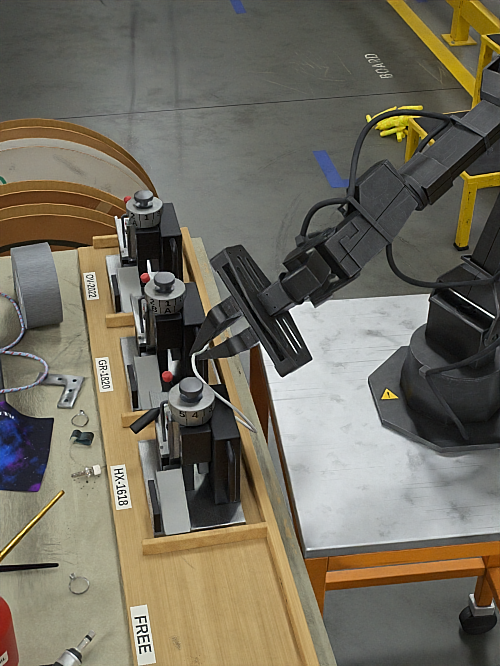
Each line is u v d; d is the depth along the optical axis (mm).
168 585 1068
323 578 1177
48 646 1028
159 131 3766
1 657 965
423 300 1528
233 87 4083
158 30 4555
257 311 1090
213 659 997
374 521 1178
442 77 4189
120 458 1216
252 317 1108
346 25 4634
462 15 4391
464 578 2144
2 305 1488
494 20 4124
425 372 1263
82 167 2235
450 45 4453
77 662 997
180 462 1146
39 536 1142
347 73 4208
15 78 4123
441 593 2112
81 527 1153
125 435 1247
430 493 1215
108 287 1496
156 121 3832
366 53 4379
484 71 1137
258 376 1561
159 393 1233
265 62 4287
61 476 1216
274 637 1019
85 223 1992
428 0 4907
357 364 1405
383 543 1154
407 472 1242
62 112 3882
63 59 4283
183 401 1094
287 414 1322
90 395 1333
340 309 1507
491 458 1263
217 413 1119
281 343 1094
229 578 1076
